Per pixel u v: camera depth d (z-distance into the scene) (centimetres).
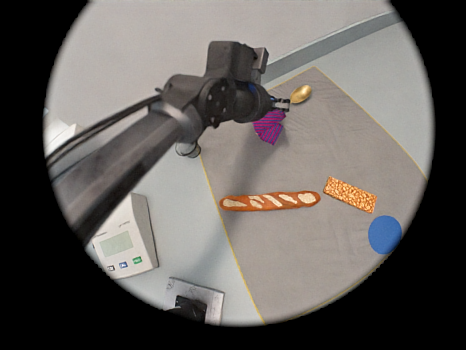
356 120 48.0
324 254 33.7
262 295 32.1
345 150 44.4
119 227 39.9
